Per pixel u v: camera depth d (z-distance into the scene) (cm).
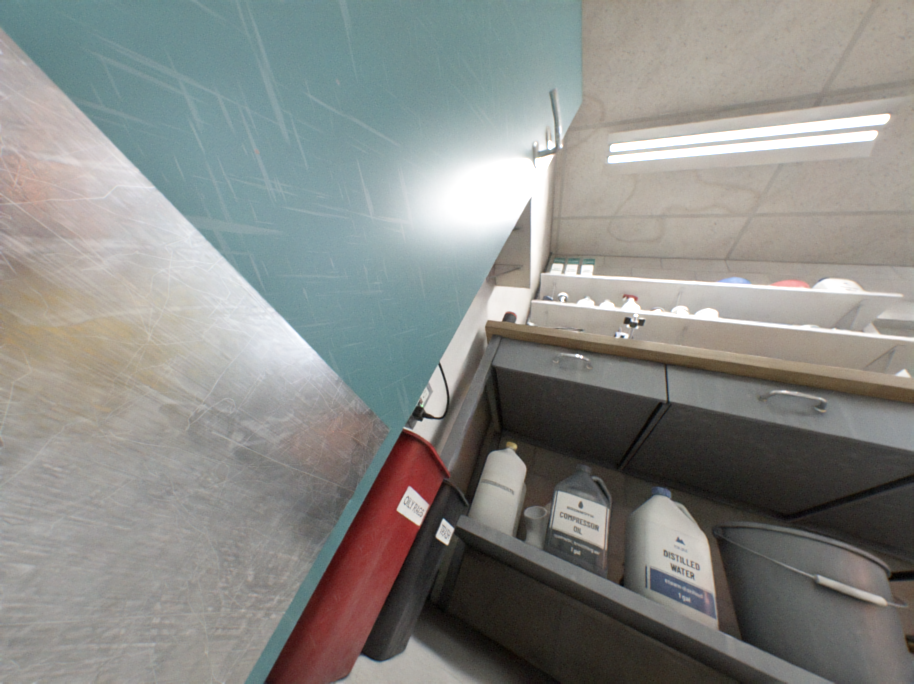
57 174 11.2
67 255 11.5
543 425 121.2
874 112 134.4
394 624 42.7
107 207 12.3
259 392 18.3
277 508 19.9
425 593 51.7
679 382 82.7
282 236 18.9
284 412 19.8
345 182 22.9
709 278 198.0
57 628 12.0
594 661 91.3
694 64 147.9
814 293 145.1
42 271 11.1
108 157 12.3
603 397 91.2
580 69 122.2
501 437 145.1
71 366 11.8
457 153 37.9
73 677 12.5
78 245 11.8
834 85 136.1
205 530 16.3
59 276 11.4
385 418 29.2
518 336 106.2
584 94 172.5
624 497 120.2
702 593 58.9
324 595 28.9
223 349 16.4
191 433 15.4
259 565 19.1
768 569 62.9
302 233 20.1
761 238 189.9
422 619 76.2
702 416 80.0
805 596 57.6
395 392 30.3
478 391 93.9
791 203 171.9
